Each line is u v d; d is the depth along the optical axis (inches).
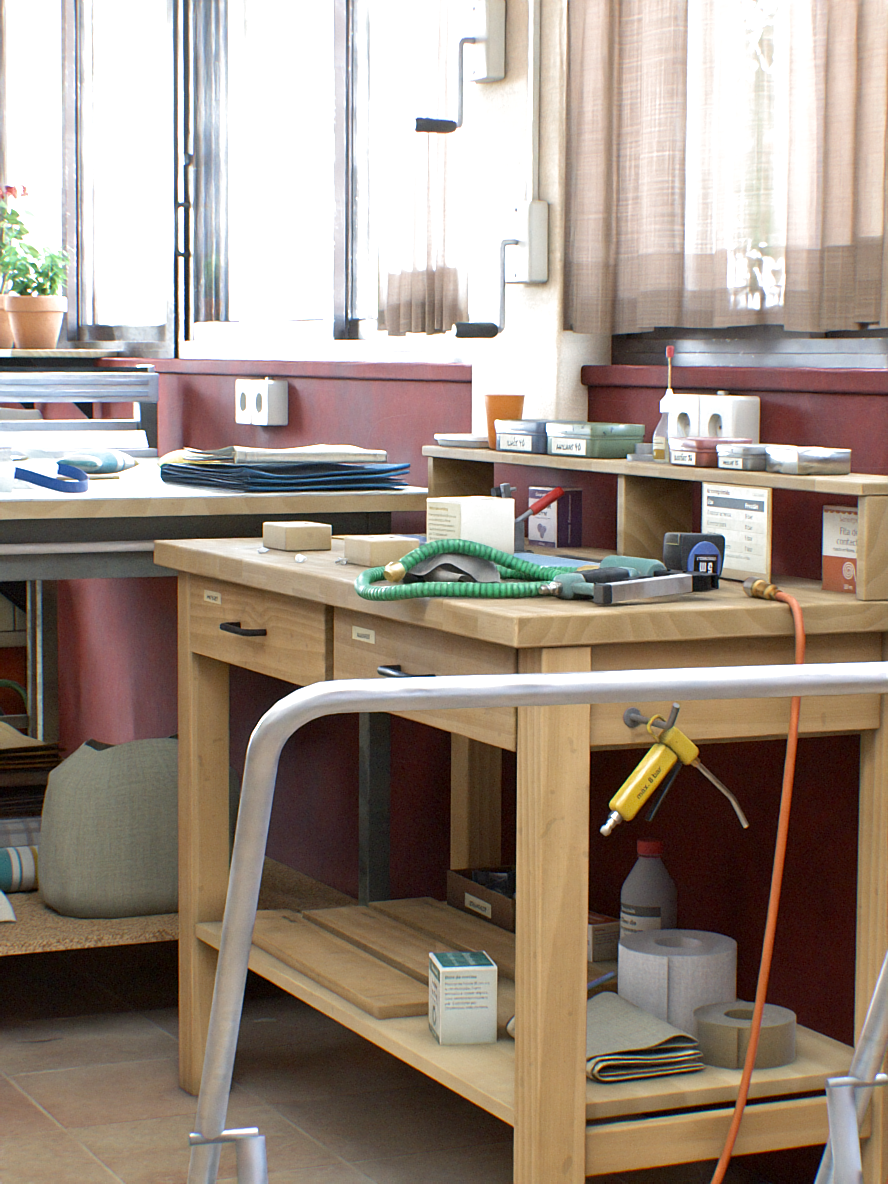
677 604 116.80
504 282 155.77
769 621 116.86
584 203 149.23
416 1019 132.56
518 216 155.59
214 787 154.38
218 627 148.40
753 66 133.04
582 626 112.97
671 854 148.33
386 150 175.56
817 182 127.77
